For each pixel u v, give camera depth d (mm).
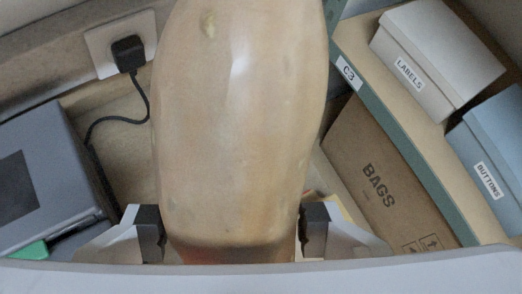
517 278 89
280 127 102
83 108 509
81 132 509
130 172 497
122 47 382
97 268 94
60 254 320
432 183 586
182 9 97
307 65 102
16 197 312
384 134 729
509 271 92
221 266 99
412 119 612
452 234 655
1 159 323
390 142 722
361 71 636
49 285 86
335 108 1060
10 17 330
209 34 91
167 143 107
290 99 99
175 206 114
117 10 372
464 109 645
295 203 130
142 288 88
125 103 539
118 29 375
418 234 751
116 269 94
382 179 796
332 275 95
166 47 100
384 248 117
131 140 516
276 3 93
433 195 595
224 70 92
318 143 1003
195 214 112
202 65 93
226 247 119
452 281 91
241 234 115
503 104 547
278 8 93
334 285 91
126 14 374
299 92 101
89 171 379
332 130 903
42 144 338
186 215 114
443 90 559
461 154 585
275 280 93
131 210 137
